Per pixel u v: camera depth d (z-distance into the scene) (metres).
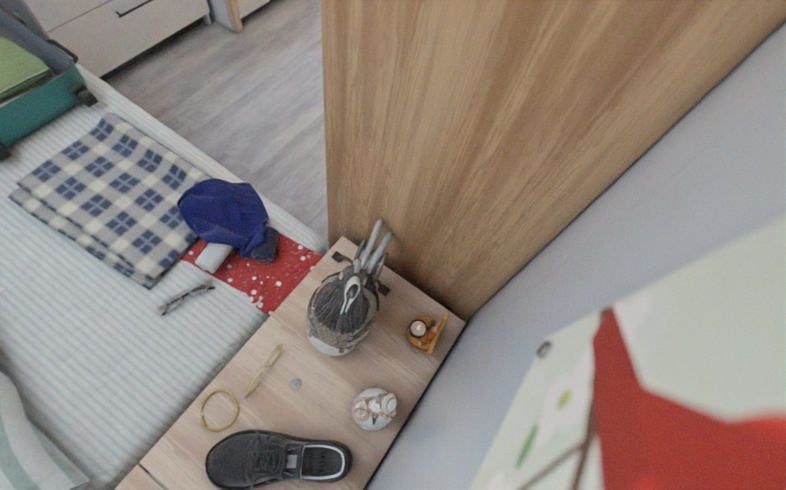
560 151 0.549
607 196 0.525
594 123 0.492
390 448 0.931
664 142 0.439
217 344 0.973
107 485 0.834
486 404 0.435
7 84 1.071
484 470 0.263
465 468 0.367
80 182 1.084
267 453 0.802
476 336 0.801
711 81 0.392
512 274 0.832
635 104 0.448
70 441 0.848
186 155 1.189
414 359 1.007
